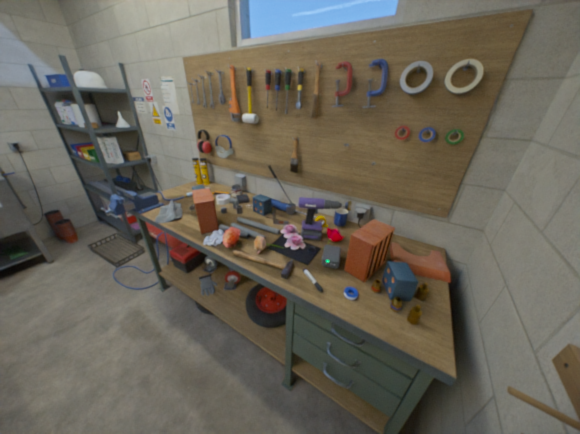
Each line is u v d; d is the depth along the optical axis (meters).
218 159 1.791
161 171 2.428
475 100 0.838
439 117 0.916
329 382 1.151
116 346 1.497
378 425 1.001
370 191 1.200
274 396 1.257
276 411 1.197
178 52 1.606
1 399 1.225
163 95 1.892
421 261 0.979
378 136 1.072
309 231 1.158
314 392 1.278
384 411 0.893
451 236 1.084
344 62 0.999
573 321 0.436
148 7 1.597
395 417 0.870
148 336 1.563
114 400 1.229
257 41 1.295
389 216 1.216
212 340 1.545
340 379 0.977
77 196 2.776
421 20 0.849
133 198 1.346
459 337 0.926
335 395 1.101
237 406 1.213
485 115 0.839
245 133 1.528
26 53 2.158
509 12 0.716
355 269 0.908
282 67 1.202
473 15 0.773
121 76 2.137
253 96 1.376
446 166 0.968
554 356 0.455
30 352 1.452
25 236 2.473
